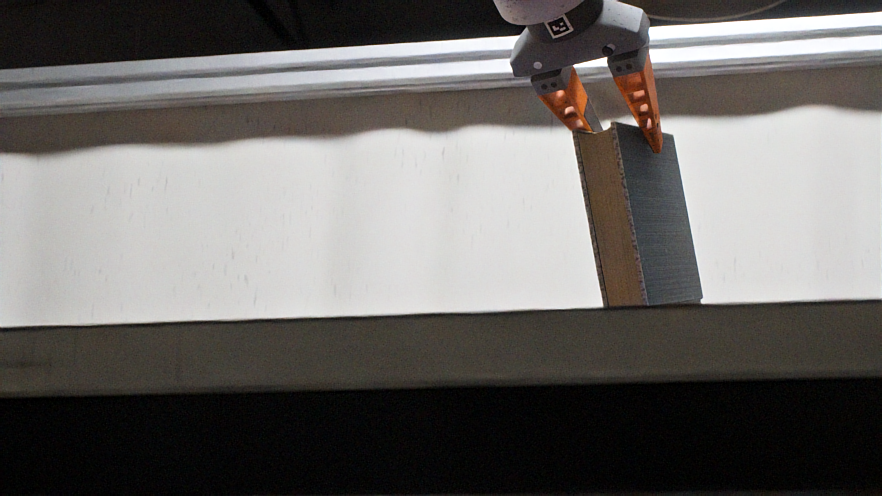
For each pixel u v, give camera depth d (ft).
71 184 7.595
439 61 7.221
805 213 6.871
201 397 2.559
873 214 6.853
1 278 7.554
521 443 2.443
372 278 7.176
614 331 2.421
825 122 6.956
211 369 2.530
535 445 2.438
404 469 2.469
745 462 2.373
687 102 7.104
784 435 2.371
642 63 4.692
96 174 7.573
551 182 7.154
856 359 2.343
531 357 2.436
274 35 30.128
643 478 2.396
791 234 6.868
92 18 33.897
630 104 4.775
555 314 2.444
